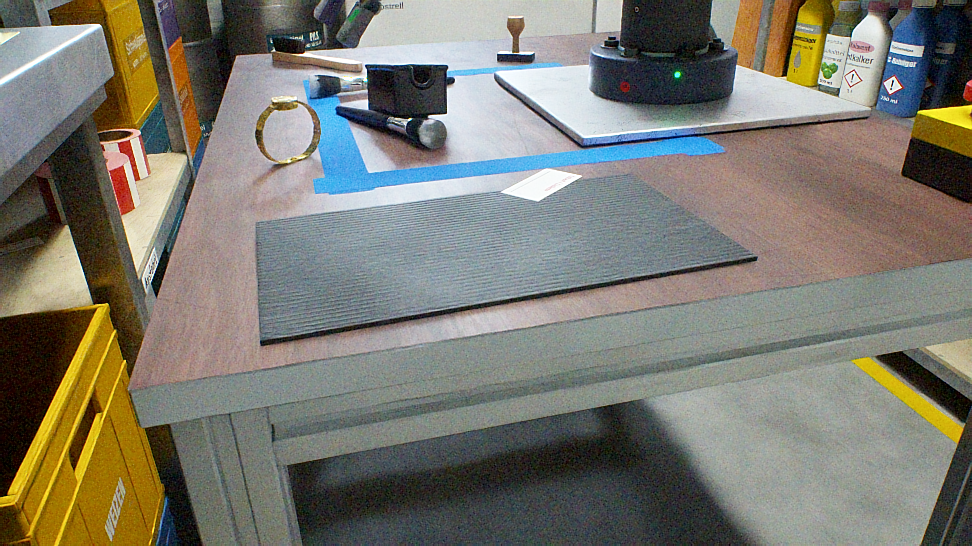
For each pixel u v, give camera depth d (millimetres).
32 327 751
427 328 387
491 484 1360
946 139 542
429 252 467
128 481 761
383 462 1421
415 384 396
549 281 427
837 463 1392
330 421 405
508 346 389
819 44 1846
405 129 699
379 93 756
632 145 678
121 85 1478
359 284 428
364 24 590
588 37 1258
